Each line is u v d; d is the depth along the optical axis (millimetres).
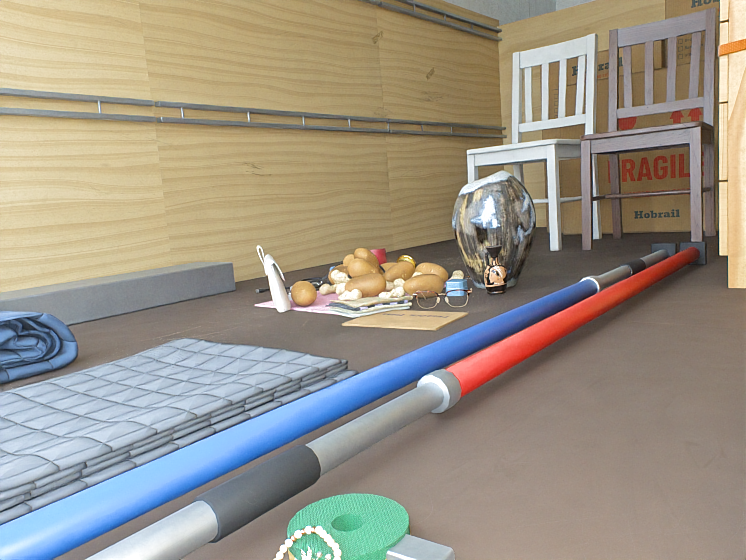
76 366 1254
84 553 556
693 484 592
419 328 1330
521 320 1159
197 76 2272
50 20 1875
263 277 2503
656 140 2370
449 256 2731
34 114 1814
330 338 1317
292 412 720
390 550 481
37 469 667
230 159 2393
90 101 1956
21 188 1818
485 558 499
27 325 1266
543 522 545
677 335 1125
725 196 1510
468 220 1742
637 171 3077
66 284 1853
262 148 2516
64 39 1906
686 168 2944
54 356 1274
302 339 1329
